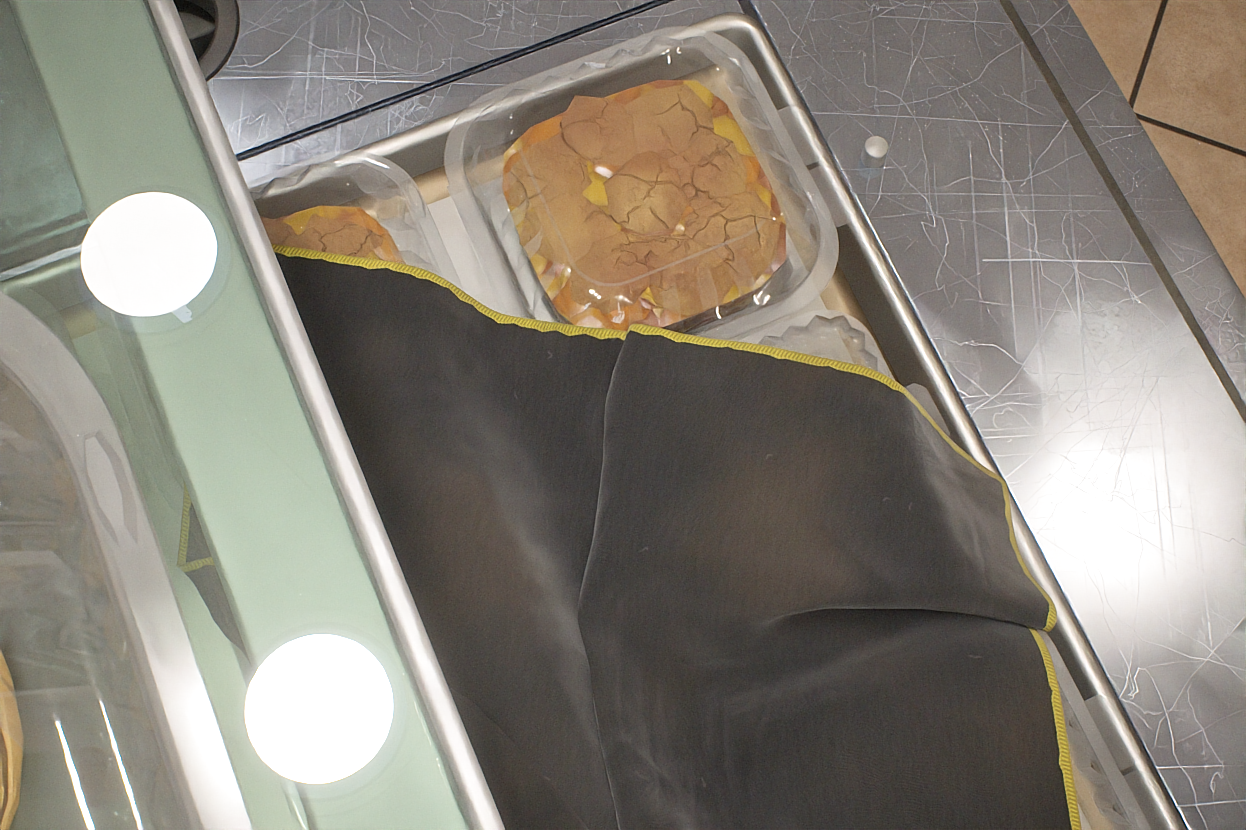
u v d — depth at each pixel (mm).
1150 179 861
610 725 677
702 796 687
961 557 695
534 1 889
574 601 707
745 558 684
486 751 657
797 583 680
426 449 705
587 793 664
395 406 714
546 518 720
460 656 670
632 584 699
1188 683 777
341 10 885
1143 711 772
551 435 741
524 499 716
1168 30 1941
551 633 679
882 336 798
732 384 709
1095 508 803
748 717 690
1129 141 868
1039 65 882
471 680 667
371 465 703
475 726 658
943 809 666
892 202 854
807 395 711
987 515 736
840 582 680
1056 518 801
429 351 725
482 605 676
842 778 667
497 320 755
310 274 736
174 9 314
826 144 865
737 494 695
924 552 690
